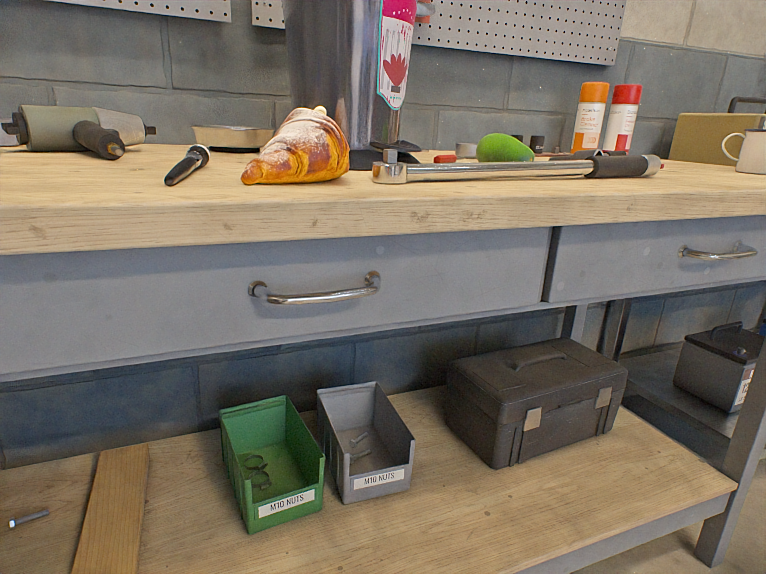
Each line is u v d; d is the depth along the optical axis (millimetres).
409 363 1401
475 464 1088
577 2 1213
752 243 804
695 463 1129
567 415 1118
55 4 848
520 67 1236
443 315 604
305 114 520
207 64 965
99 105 918
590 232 656
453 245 576
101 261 435
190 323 484
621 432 1229
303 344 1247
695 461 1135
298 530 894
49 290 426
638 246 701
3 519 892
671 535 1239
